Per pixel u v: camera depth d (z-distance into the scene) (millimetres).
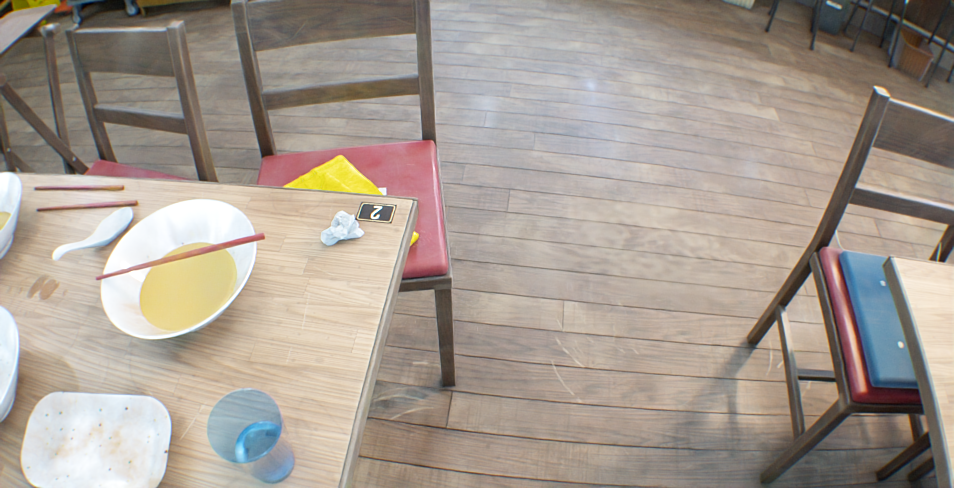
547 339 1474
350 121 2041
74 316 648
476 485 1226
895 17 2619
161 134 2023
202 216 687
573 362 1432
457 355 1441
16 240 734
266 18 1048
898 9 2686
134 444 536
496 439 1299
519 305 1541
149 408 557
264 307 670
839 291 1018
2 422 535
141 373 602
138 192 800
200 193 796
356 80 1182
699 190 1854
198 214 687
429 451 1276
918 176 1975
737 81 2309
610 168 1896
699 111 2137
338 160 1219
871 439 1256
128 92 2243
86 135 2049
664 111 2123
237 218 672
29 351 607
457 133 1997
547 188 1827
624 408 1349
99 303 664
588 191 1822
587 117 2075
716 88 2257
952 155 905
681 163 1927
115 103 2192
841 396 918
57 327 635
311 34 1090
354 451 567
